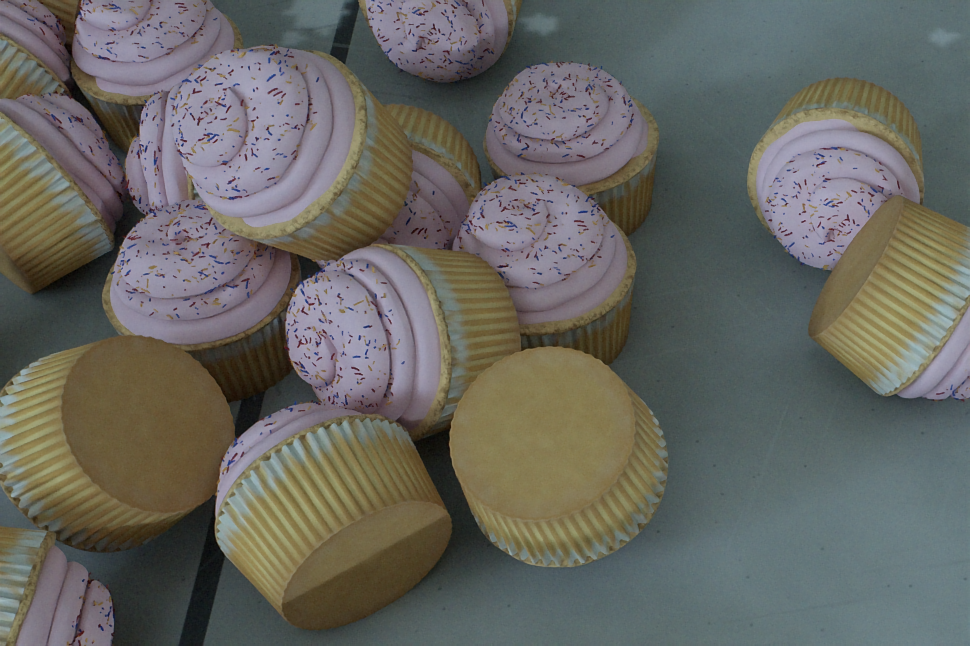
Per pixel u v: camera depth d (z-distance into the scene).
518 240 0.481
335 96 0.453
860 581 0.465
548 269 0.480
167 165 0.511
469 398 0.437
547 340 0.491
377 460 0.425
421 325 0.448
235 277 0.478
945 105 0.609
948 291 0.469
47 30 0.554
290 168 0.446
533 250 0.482
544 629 0.453
